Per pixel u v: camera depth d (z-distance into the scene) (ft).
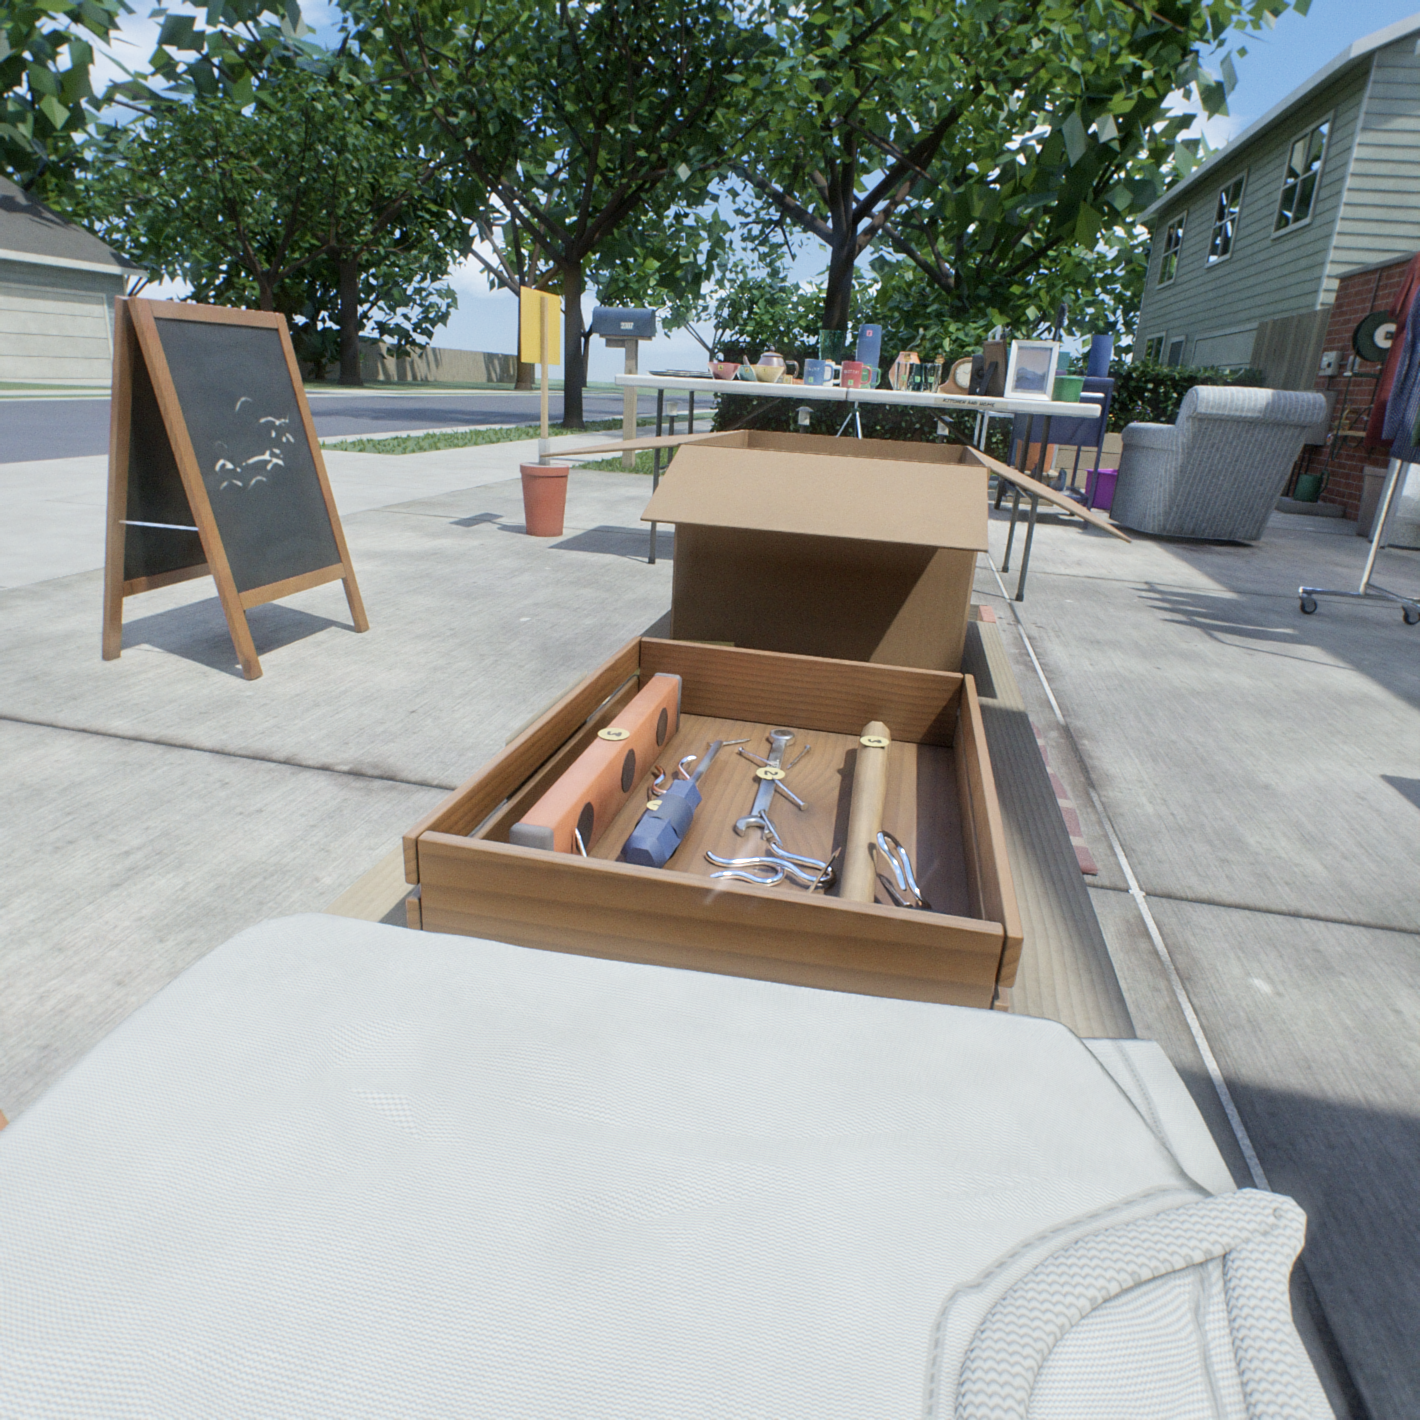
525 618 9.204
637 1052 0.901
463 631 8.621
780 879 1.796
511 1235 0.714
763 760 2.330
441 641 8.266
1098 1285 0.704
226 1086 0.824
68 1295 0.638
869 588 2.914
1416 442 9.371
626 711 2.211
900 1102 0.863
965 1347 0.656
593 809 1.844
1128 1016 1.529
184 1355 0.607
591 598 10.190
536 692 7.101
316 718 6.319
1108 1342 0.669
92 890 4.142
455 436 32.303
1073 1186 0.791
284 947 1.001
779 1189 0.768
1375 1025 3.740
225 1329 0.627
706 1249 0.713
